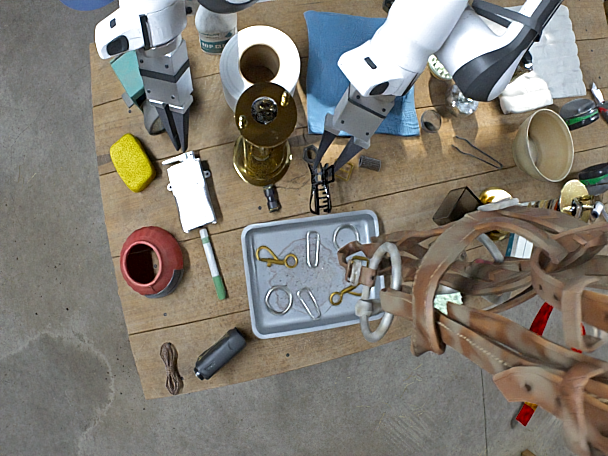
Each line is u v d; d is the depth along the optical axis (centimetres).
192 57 78.8
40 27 146.6
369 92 51.5
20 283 142.5
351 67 51.1
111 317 148.8
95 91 75.4
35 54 146.0
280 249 79.9
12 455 139.1
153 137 77.2
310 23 80.7
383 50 51.1
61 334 144.7
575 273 20.4
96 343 147.2
